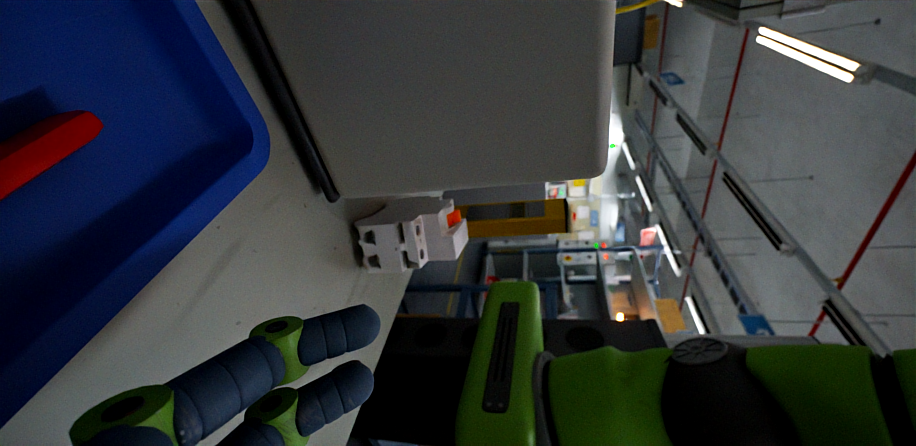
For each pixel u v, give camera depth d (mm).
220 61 139
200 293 149
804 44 2439
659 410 345
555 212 320
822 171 3237
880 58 2619
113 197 118
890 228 2612
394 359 671
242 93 148
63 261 103
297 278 205
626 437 337
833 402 261
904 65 2446
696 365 335
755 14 523
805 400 276
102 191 115
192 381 83
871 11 2670
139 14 124
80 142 98
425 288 1618
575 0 138
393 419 738
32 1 102
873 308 2788
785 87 3678
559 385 375
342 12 156
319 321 111
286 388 109
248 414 100
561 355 604
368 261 264
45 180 102
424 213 263
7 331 88
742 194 3314
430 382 671
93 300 97
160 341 133
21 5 99
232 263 165
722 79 4634
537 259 4364
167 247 116
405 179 203
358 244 271
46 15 104
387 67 166
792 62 3554
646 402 344
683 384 334
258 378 93
